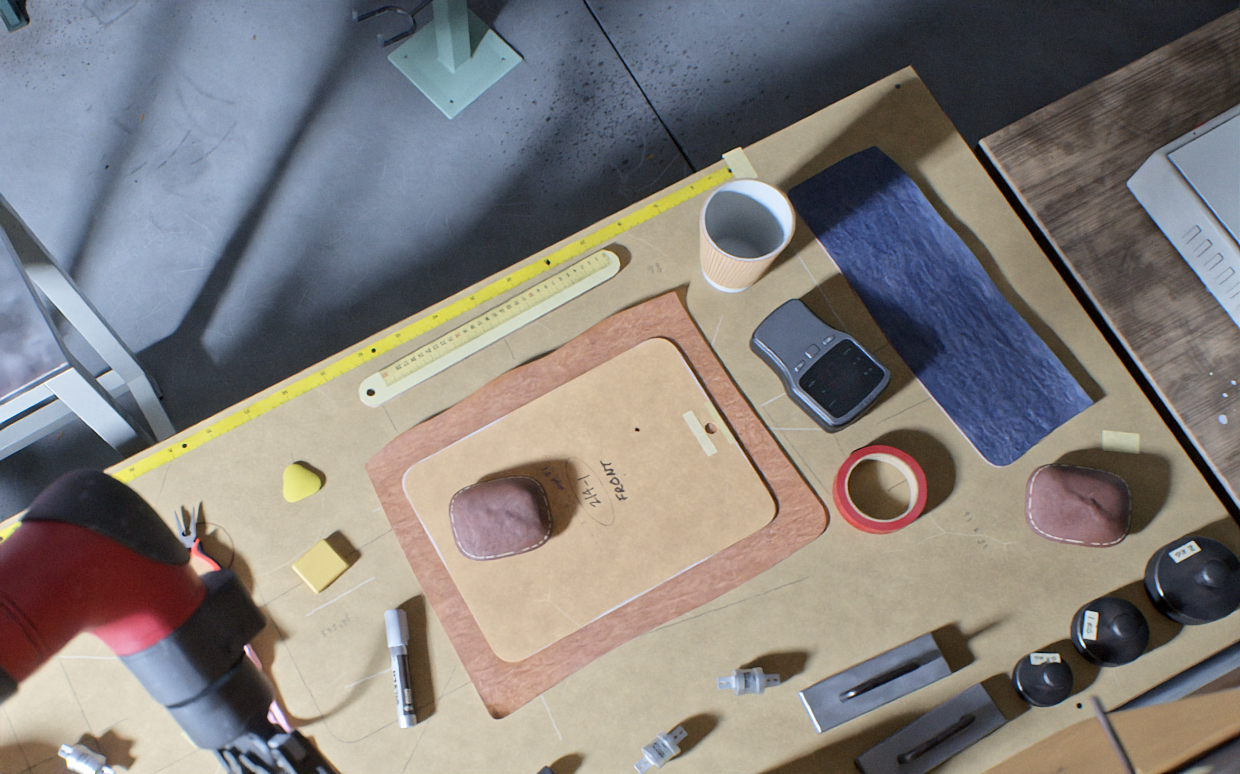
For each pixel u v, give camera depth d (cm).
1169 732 81.2
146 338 243.1
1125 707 145.4
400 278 243.4
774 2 253.5
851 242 145.8
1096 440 139.3
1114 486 134.8
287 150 251.1
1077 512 134.3
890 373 138.6
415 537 140.2
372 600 139.0
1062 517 134.4
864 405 137.9
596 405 142.4
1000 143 148.1
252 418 144.6
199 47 257.5
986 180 147.1
